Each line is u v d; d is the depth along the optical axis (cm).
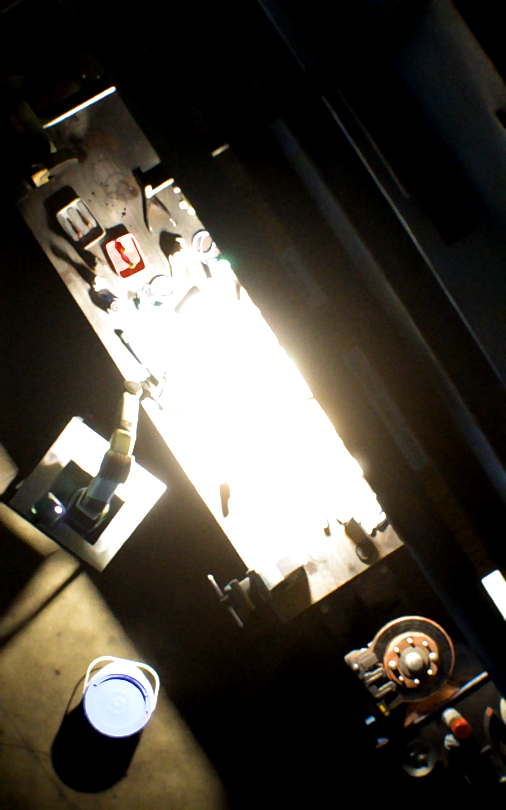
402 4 219.7
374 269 312.5
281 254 322.0
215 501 426.6
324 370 210.7
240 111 211.1
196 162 209.0
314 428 425.7
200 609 516.4
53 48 421.8
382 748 441.4
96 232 422.8
